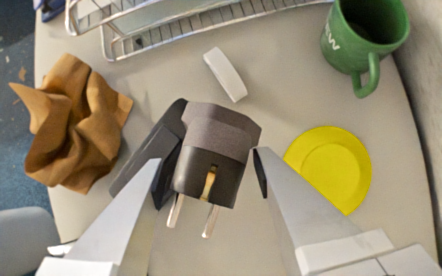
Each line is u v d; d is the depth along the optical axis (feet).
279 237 0.329
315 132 1.009
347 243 0.222
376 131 0.994
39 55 1.210
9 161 4.347
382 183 0.972
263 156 0.451
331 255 0.213
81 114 1.050
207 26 1.110
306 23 1.065
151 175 0.426
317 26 1.058
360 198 0.966
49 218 4.010
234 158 0.428
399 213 0.949
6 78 4.557
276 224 0.345
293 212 0.297
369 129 0.998
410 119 0.979
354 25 1.022
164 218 1.055
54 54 1.195
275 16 1.082
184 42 1.114
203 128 0.438
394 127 0.985
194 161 0.417
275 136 1.037
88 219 1.091
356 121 1.007
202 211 1.041
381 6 0.818
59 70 0.997
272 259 0.994
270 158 0.440
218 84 1.080
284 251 0.300
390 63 1.009
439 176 0.933
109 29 1.165
